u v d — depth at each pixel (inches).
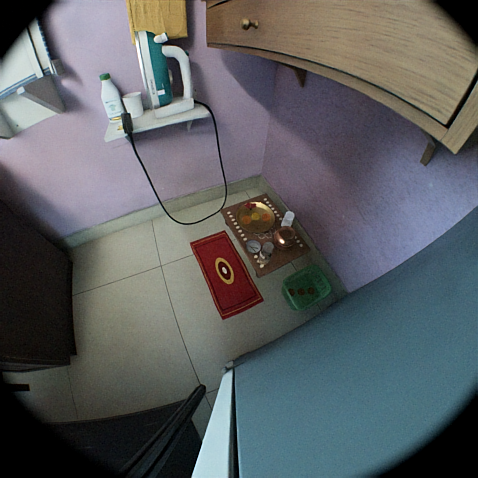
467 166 8.79
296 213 35.91
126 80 18.01
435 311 3.61
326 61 5.65
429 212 13.12
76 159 21.91
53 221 26.51
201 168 35.54
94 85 16.30
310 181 28.92
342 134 19.97
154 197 35.52
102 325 24.95
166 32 14.42
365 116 16.17
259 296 30.65
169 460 9.77
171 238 36.79
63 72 12.62
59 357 16.73
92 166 24.24
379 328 5.72
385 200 17.60
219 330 27.03
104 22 11.34
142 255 33.96
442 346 2.21
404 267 13.44
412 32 2.59
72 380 18.00
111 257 32.97
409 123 12.24
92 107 18.18
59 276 24.90
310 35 5.56
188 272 32.73
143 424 11.99
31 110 13.33
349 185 21.88
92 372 19.80
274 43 7.53
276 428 2.92
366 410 2.10
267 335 26.89
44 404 13.57
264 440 2.58
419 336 3.22
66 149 19.95
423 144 11.79
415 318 4.25
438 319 3.16
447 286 4.21
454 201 10.58
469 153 8.32
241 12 8.30
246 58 22.25
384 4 2.66
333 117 20.11
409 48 2.94
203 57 20.03
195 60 19.95
